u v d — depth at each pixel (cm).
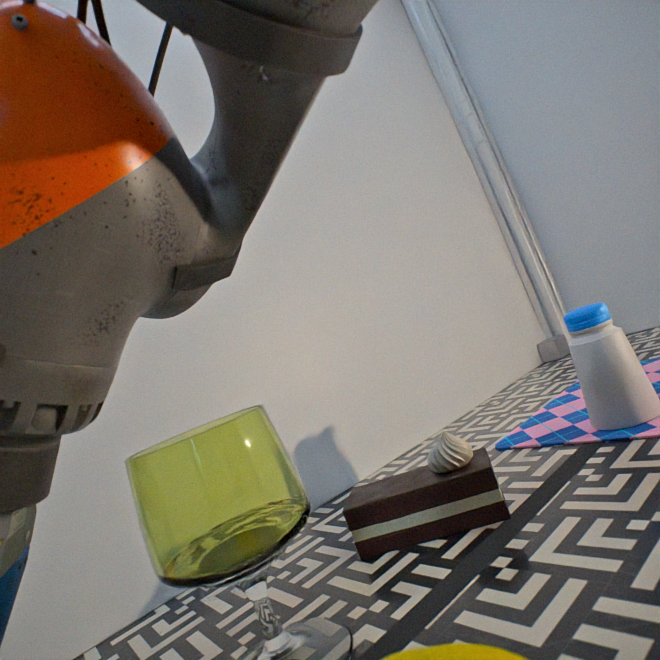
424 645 24.2
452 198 83.7
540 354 86.1
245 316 55.4
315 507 53.9
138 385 46.9
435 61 90.2
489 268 84.3
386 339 66.4
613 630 20.2
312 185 66.4
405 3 91.5
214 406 50.6
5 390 20.1
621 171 74.8
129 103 21.7
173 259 25.1
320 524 48.4
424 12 89.0
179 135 56.8
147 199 22.2
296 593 35.4
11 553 25.1
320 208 66.1
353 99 76.1
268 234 60.1
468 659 12.4
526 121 84.1
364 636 27.0
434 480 35.8
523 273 88.3
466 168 88.7
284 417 54.7
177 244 24.8
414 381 67.2
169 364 49.1
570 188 81.5
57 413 22.3
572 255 84.3
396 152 78.5
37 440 22.9
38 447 23.1
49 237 19.8
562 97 78.5
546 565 26.8
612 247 78.9
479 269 82.6
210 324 52.7
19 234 19.3
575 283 85.2
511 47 82.5
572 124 78.4
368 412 61.4
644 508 28.4
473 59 88.3
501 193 87.4
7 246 19.2
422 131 84.2
